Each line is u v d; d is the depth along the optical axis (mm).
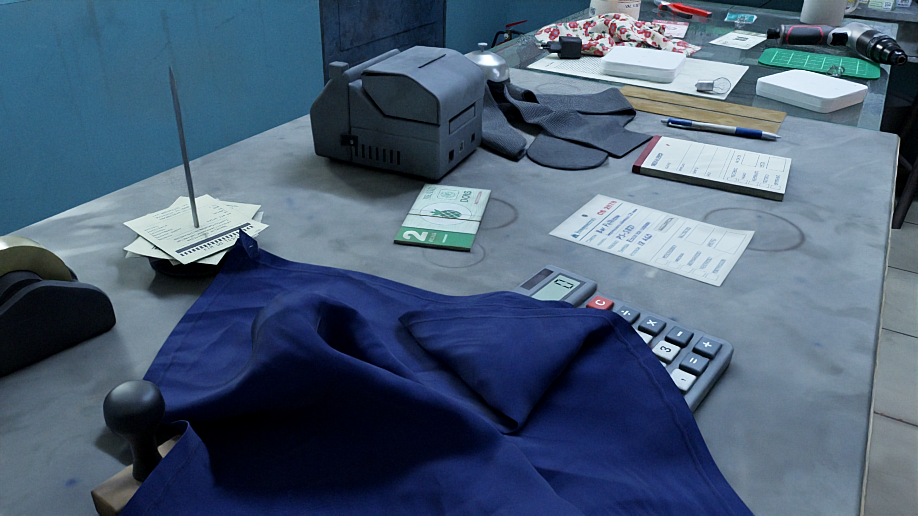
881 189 740
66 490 367
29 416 412
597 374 432
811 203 704
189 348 470
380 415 391
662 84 1055
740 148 833
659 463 388
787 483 386
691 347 468
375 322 502
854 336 508
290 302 396
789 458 402
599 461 380
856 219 676
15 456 386
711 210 683
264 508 358
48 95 1807
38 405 421
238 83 2348
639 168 755
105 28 1893
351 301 524
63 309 455
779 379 463
